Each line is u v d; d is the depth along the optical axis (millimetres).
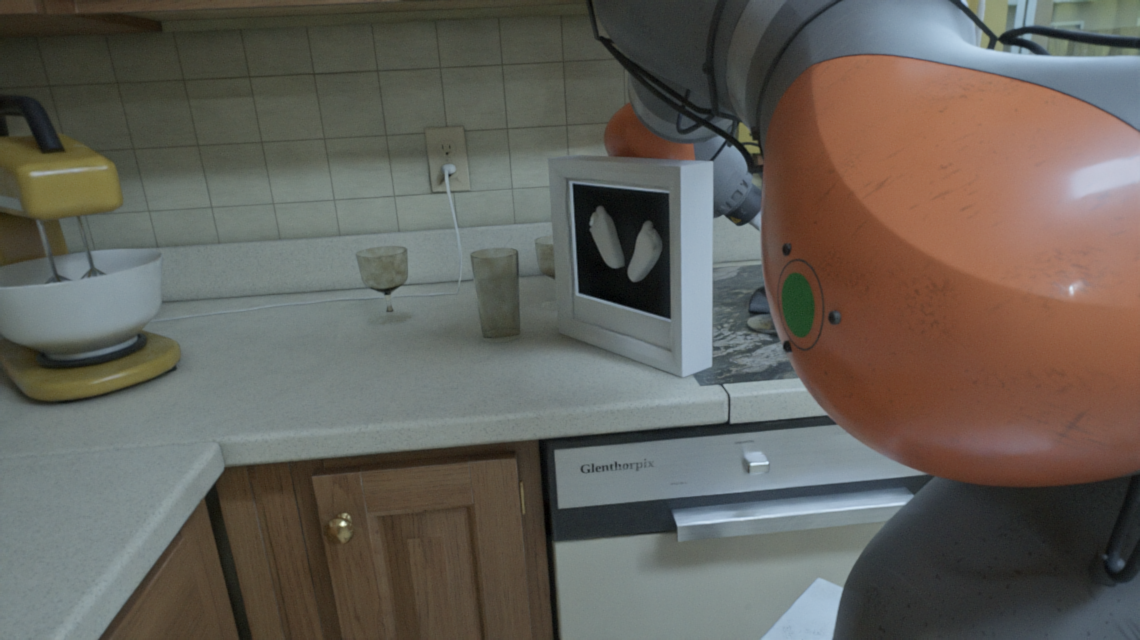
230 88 1257
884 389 259
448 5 1190
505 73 1290
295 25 1242
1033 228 231
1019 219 234
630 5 542
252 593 900
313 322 1184
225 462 799
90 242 1317
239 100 1265
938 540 366
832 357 274
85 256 1047
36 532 632
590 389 865
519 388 879
